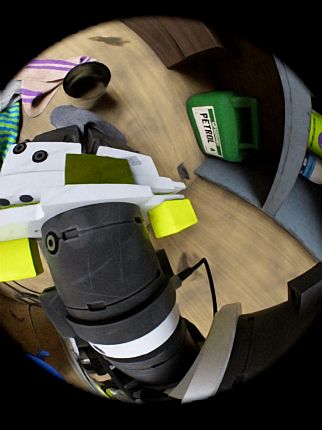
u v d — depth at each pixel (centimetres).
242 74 12.6
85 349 8.3
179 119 29.7
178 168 40.6
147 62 13.6
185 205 8.2
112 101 18.6
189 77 20.5
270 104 14.8
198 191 49.6
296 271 13.8
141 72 15.7
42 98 8.2
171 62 13.5
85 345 8.8
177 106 26.5
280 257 20.1
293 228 16.2
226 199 40.8
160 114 26.2
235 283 24.9
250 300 19.3
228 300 23.0
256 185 28.4
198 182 52.3
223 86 23.8
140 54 10.9
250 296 20.0
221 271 29.2
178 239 42.6
